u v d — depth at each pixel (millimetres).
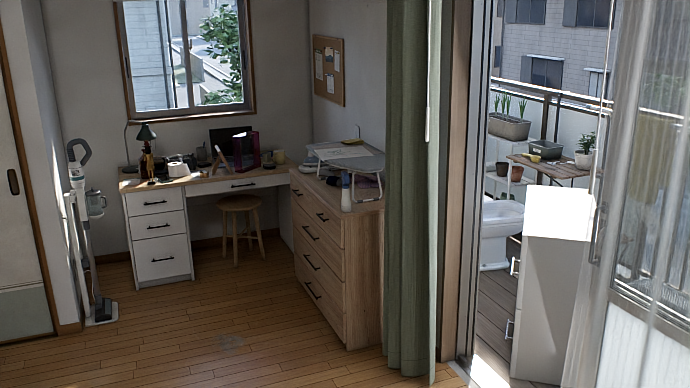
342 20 3632
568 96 3882
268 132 4366
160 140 4088
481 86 2581
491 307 3515
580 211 2886
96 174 3993
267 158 4043
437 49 2354
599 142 3721
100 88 3843
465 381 2845
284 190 4296
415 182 2556
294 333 3280
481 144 2673
